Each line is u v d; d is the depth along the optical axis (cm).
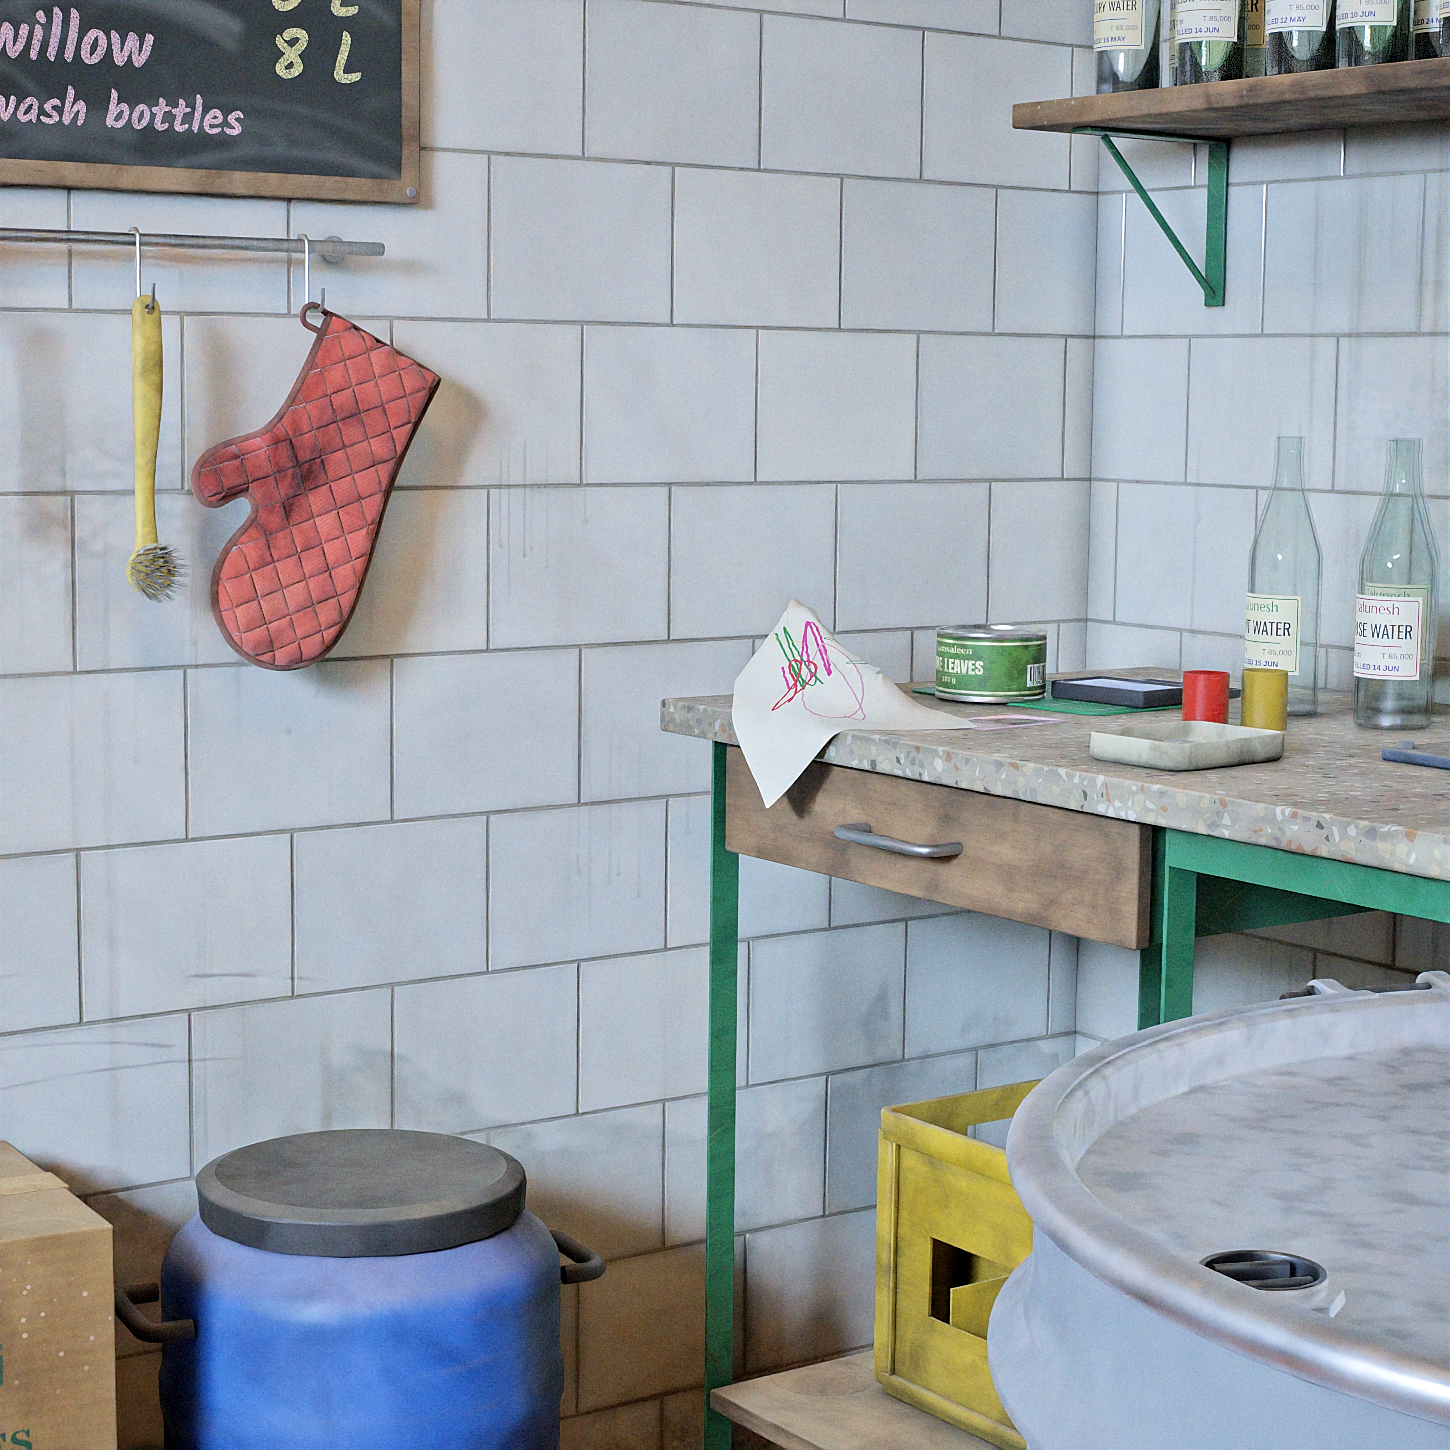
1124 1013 296.1
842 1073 284.2
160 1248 241.8
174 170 230.3
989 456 286.8
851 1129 285.6
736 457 268.4
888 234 276.2
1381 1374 79.7
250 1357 216.0
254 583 232.5
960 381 283.5
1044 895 215.6
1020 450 289.1
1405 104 240.8
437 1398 216.8
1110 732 216.9
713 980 253.4
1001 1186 241.2
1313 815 189.4
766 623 272.6
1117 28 262.2
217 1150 244.0
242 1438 216.7
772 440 270.7
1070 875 213.0
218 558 231.7
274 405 239.7
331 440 235.3
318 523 235.4
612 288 258.2
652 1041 269.9
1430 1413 78.7
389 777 250.1
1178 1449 88.3
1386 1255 97.7
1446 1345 88.4
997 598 289.4
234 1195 221.4
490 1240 222.9
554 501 257.1
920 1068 290.1
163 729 236.9
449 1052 256.8
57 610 230.2
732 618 270.1
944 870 225.4
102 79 225.8
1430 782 204.8
